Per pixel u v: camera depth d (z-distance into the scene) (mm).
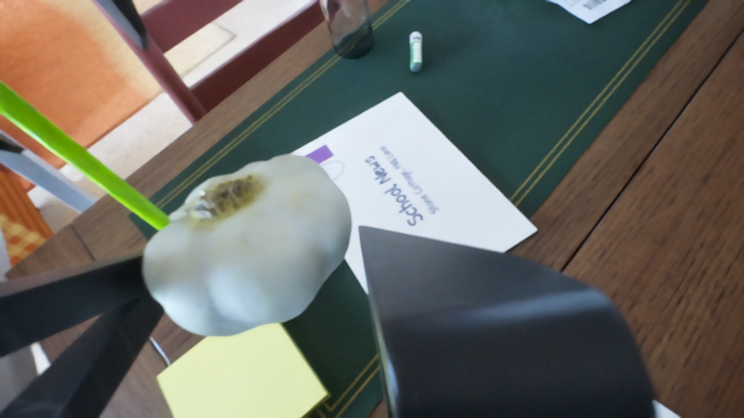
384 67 363
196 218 90
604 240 249
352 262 268
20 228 1090
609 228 252
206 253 81
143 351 265
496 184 282
